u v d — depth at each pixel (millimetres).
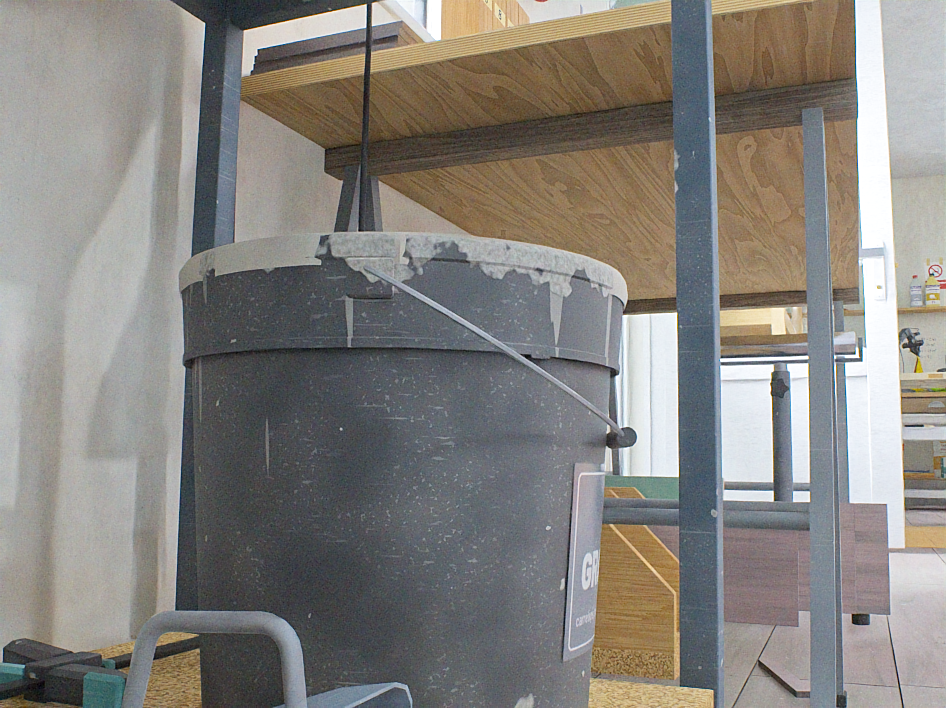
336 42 1064
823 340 930
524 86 1064
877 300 3227
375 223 1293
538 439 537
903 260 6871
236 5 1005
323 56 1069
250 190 1159
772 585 1528
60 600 859
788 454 1883
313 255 509
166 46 1021
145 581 965
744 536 1568
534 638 532
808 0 852
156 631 339
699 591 739
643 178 1403
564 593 552
